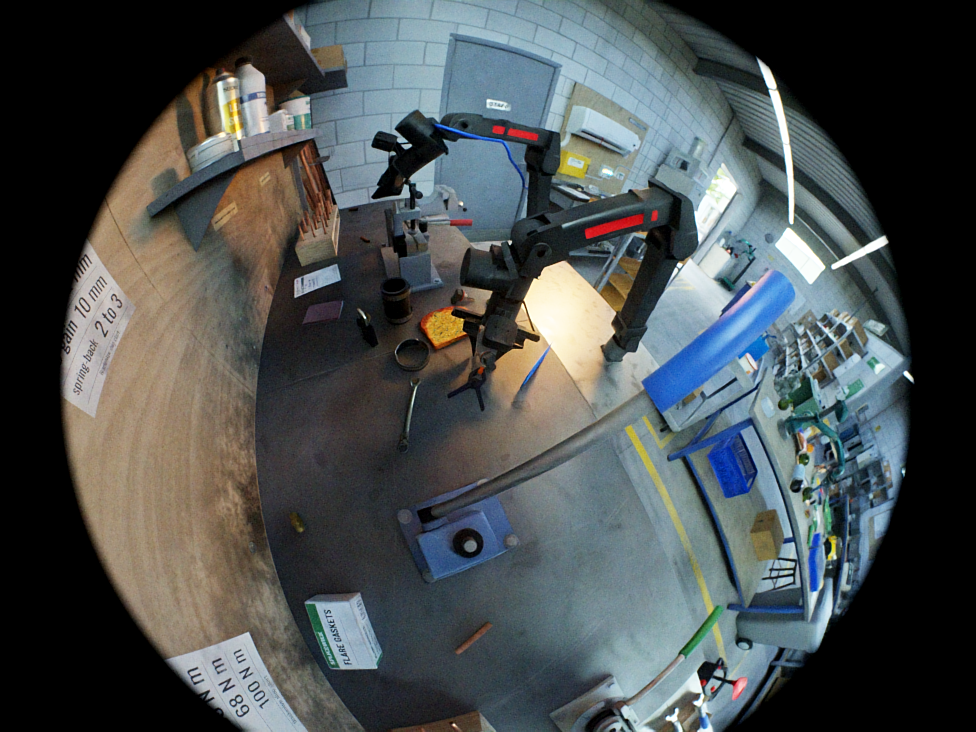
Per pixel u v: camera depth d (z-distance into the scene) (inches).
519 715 5.75
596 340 24.42
